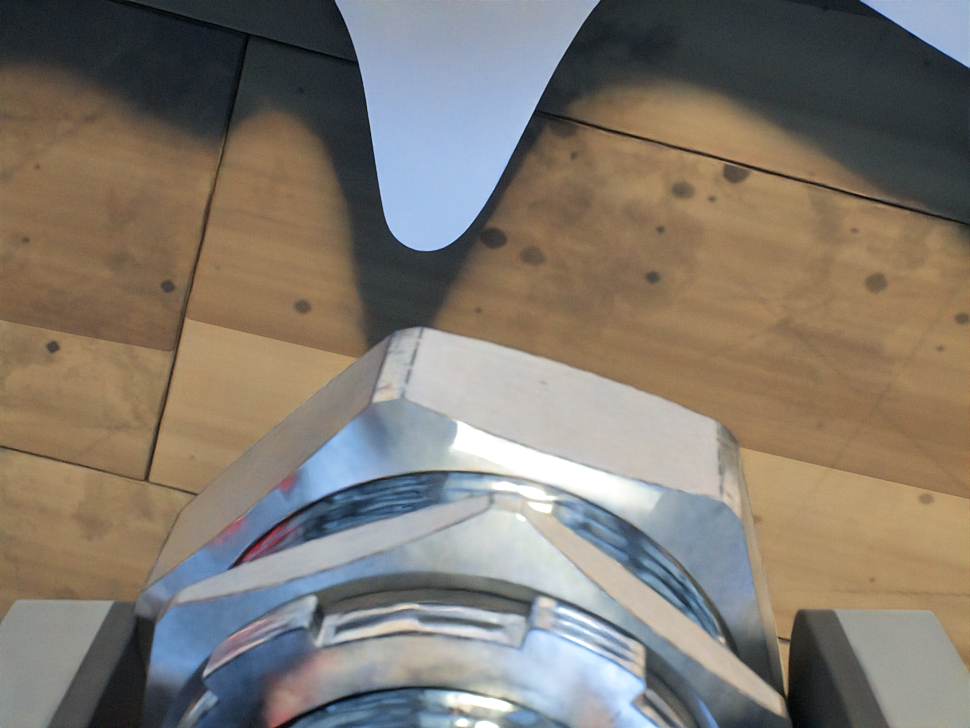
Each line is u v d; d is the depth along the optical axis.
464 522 0.091
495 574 0.091
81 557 0.195
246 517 0.102
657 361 0.184
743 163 0.176
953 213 0.177
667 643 0.092
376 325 0.184
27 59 0.174
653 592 0.095
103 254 0.182
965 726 0.094
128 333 0.185
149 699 0.095
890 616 0.107
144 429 0.189
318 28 0.172
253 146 0.177
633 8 0.170
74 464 0.191
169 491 0.192
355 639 0.088
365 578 0.091
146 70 0.174
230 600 0.093
